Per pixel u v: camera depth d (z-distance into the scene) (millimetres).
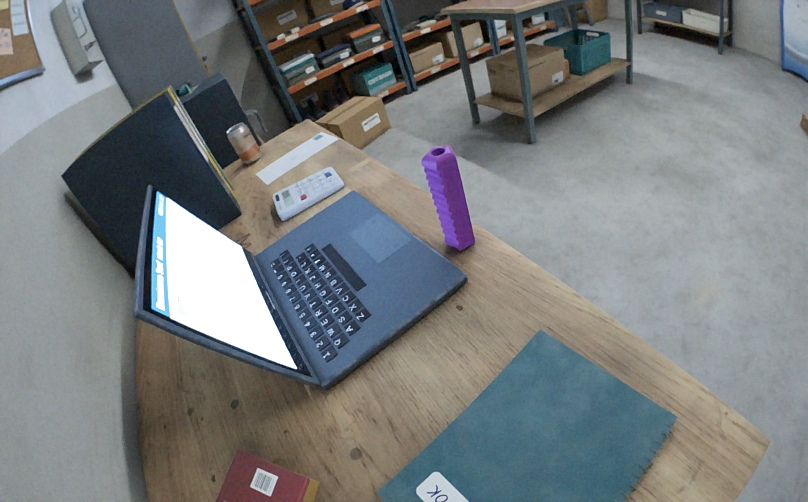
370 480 312
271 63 2325
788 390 715
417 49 3036
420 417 349
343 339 421
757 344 872
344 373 396
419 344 412
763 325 902
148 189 421
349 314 446
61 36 602
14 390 197
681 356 962
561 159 1838
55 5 547
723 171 1450
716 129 1696
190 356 490
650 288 1168
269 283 534
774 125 1584
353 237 556
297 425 373
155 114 548
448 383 368
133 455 363
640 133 1837
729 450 225
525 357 352
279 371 337
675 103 1991
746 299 993
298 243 586
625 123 1945
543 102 1980
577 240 1423
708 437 244
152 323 234
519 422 308
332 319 448
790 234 1075
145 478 347
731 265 1106
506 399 327
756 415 728
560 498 249
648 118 1930
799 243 1028
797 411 651
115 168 548
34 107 437
